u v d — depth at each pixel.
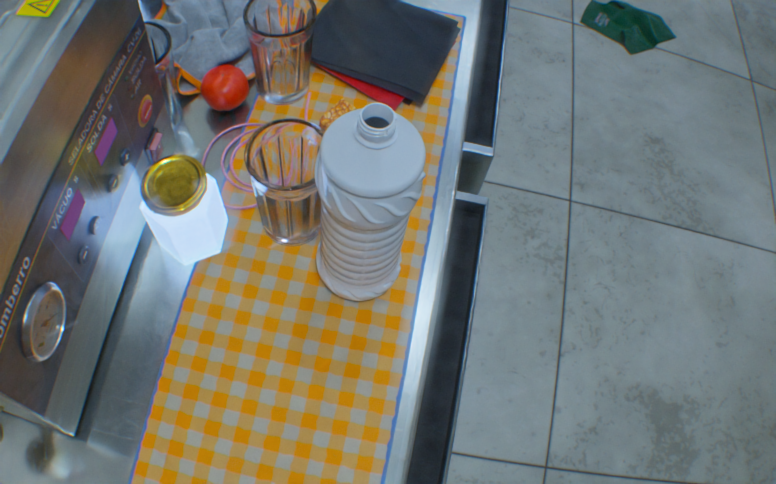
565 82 1.767
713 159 1.700
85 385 0.579
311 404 0.622
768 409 1.373
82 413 0.595
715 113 1.784
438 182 0.746
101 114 0.507
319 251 0.659
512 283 1.475
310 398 0.625
